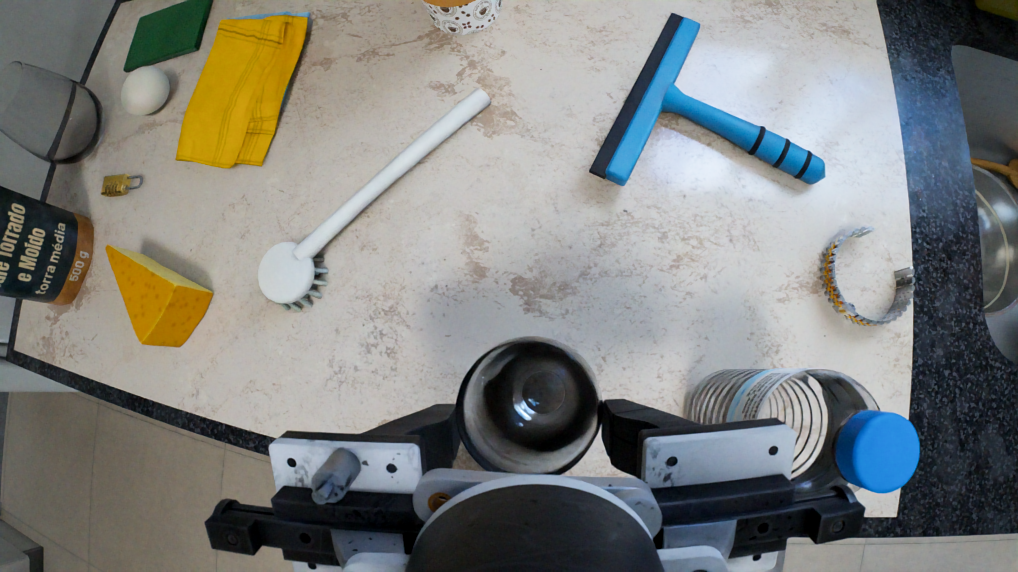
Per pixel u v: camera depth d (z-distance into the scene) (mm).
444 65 366
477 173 346
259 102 365
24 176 486
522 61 358
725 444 115
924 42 321
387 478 120
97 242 389
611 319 315
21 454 1388
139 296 316
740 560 118
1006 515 248
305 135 372
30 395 1424
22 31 438
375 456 119
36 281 334
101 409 1361
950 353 278
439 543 79
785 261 306
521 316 323
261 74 365
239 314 352
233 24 365
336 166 363
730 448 115
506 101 353
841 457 131
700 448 115
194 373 349
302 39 379
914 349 284
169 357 355
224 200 373
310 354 338
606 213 328
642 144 311
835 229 304
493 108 353
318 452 120
